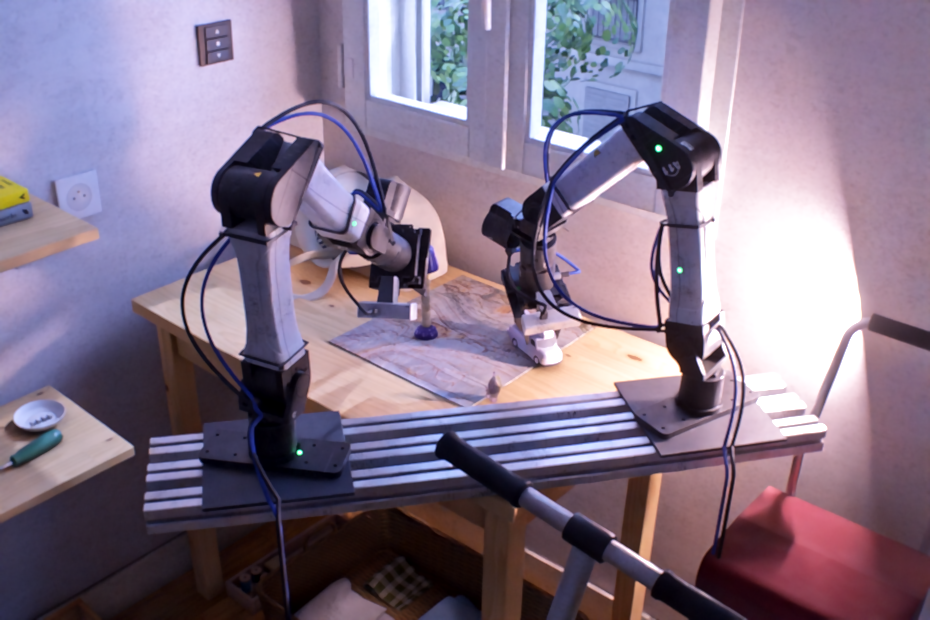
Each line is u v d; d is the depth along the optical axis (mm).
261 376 1294
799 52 1429
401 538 2294
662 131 1315
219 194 1175
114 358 1938
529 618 2083
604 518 2017
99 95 1738
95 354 1900
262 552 2325
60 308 1809
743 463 1743
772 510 1509
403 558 2269
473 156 1857
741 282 1625
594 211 1774
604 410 1494
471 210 1972
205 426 1414
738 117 1529
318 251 1935
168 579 2216
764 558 1411
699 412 1439
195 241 2008
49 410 1734
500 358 1686
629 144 1356
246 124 2017
